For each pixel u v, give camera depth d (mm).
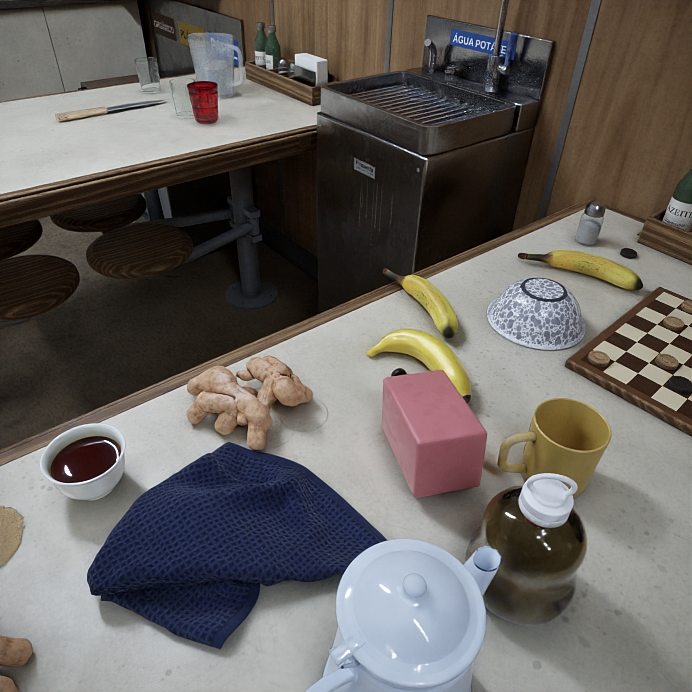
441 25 1415
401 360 819
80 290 2285
